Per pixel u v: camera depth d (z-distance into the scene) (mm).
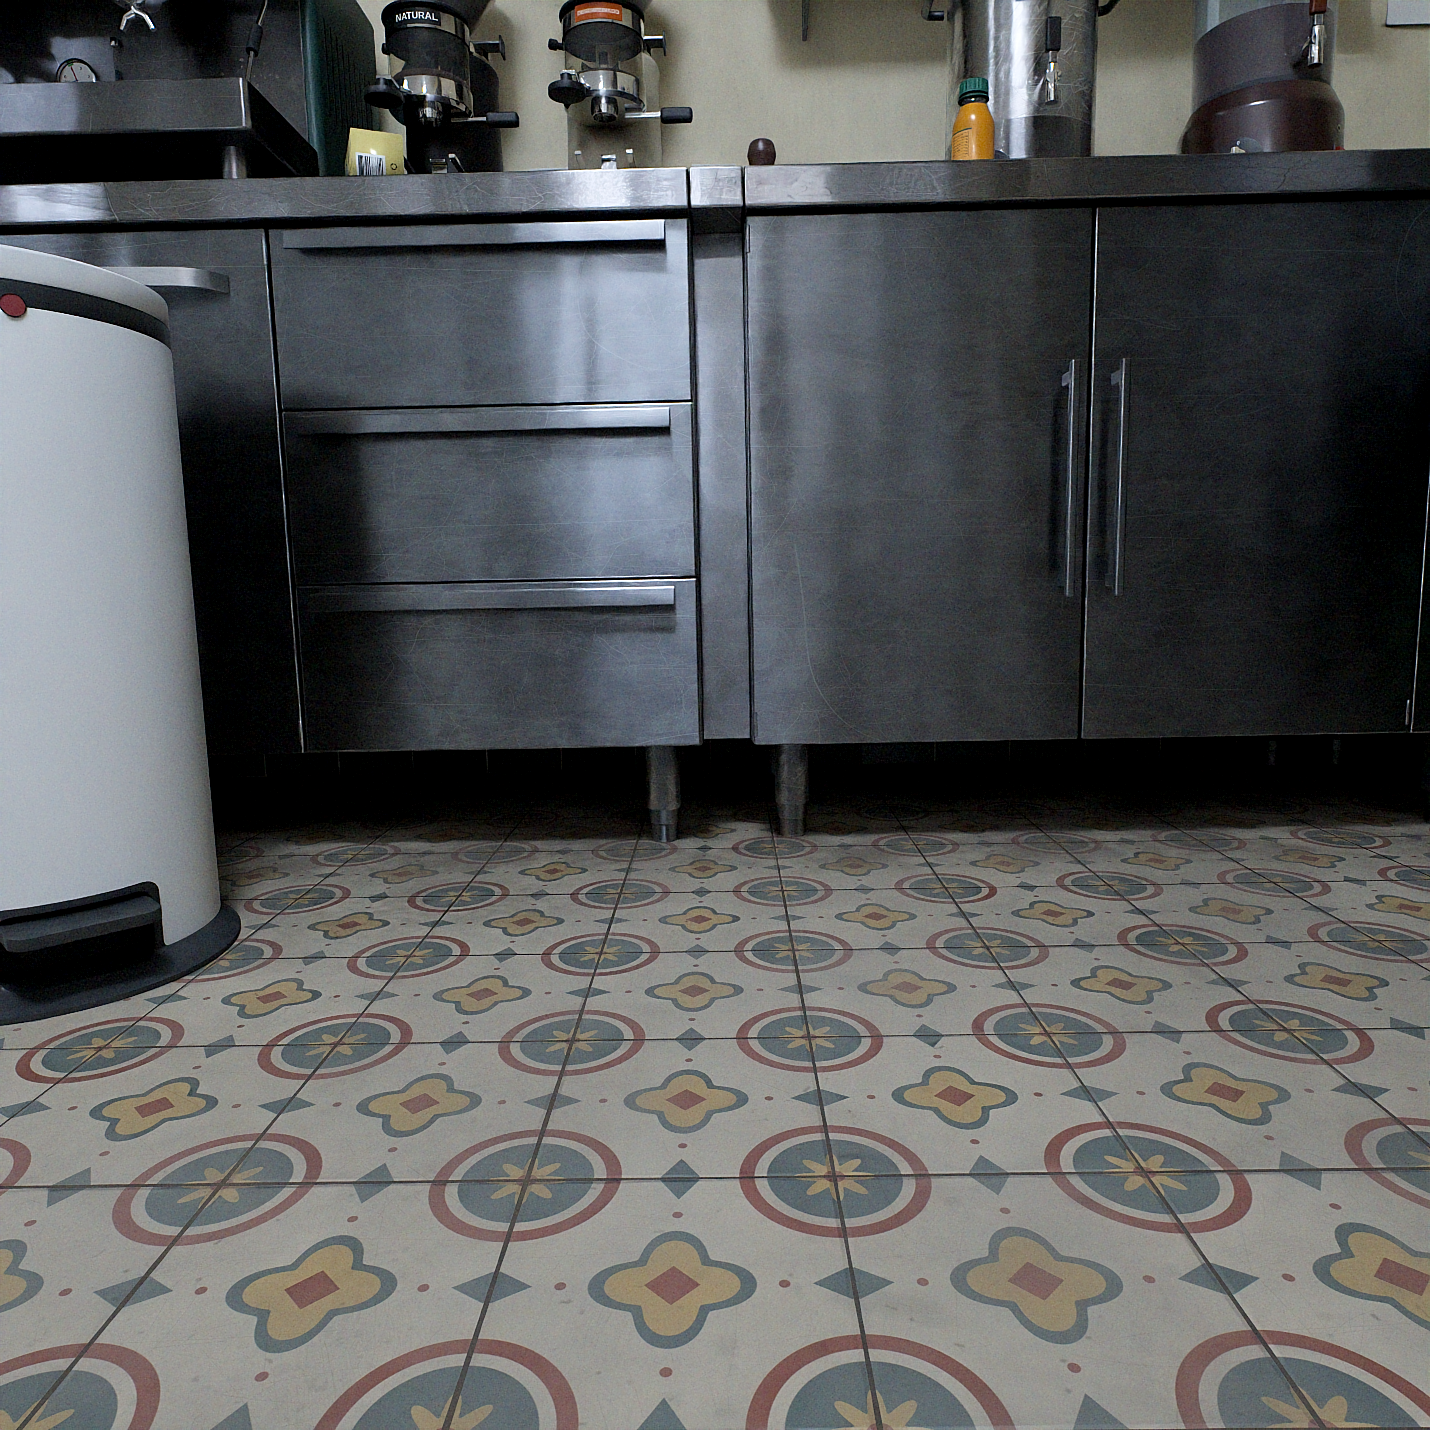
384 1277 573
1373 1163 662
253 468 1362
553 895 1254
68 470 944
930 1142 697
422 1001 947
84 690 966
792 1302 547
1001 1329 525
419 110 1552
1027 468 1352
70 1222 629
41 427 925
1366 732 1395
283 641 1392
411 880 1329
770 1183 654
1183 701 1391
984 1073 791
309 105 1535
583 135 1649
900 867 1342
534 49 1875
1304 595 1370
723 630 1464
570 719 1403
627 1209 630
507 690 1398
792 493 1359
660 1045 849
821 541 1367
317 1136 721
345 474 1362
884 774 1955
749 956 1042
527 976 1002
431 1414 479
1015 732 1399
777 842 1479
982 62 1538
